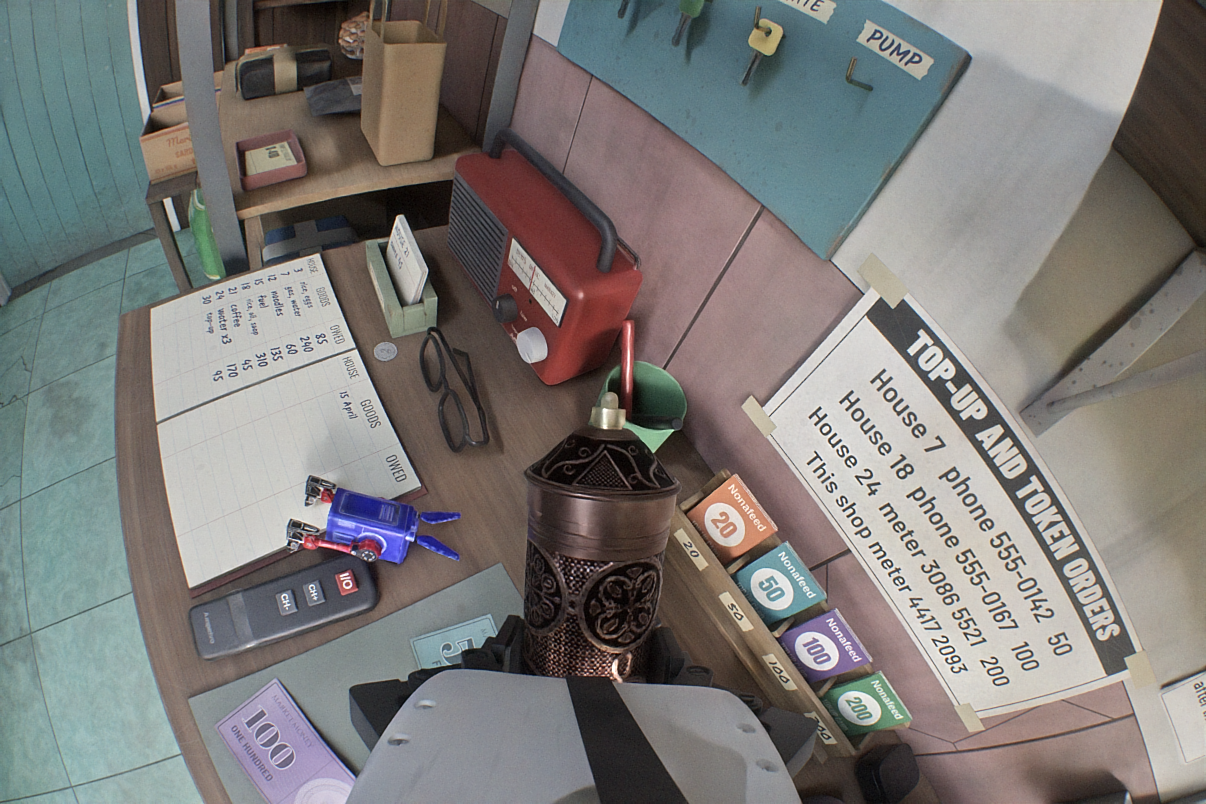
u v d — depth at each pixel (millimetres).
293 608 270
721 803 70
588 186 486
